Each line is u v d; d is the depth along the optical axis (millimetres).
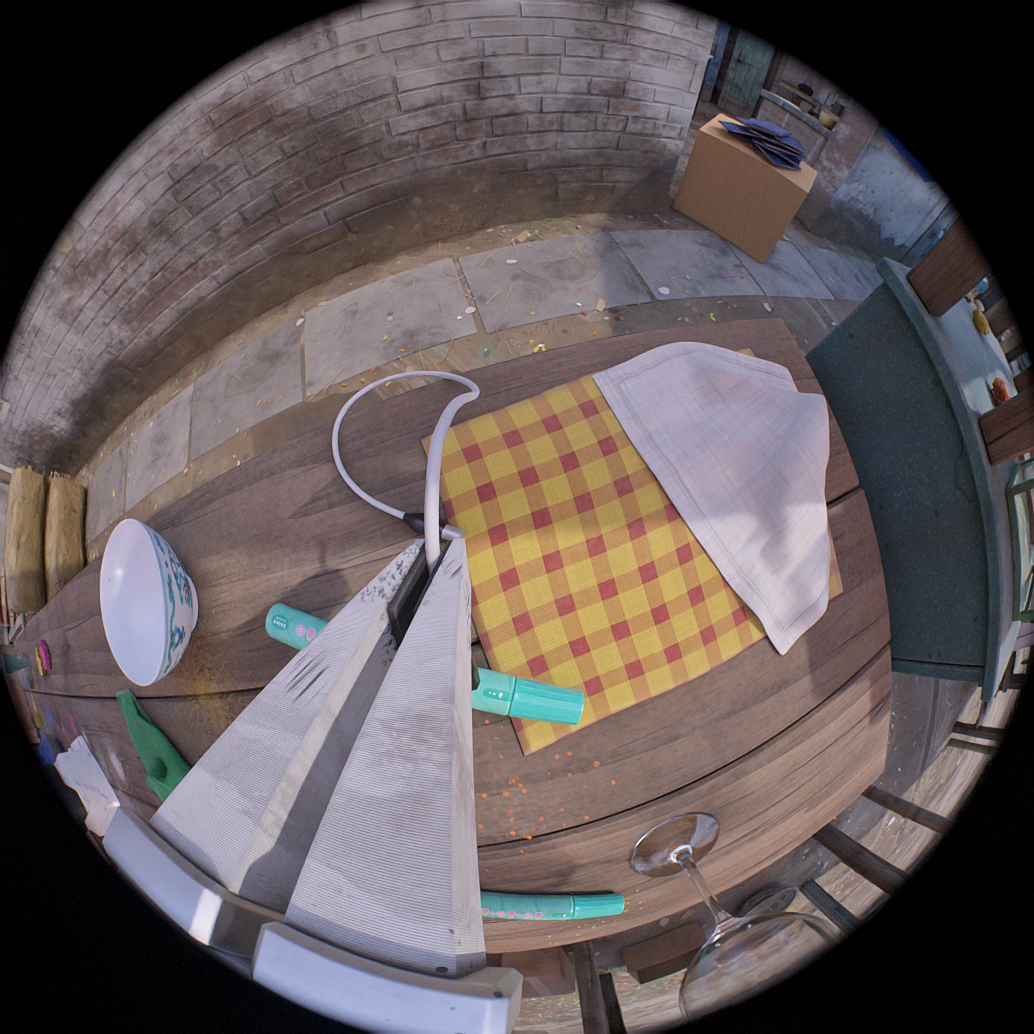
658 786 184
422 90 490
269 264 933
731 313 1098
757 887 697
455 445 221
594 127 737
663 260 1139
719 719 190
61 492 803
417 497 218
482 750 192
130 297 609
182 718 191
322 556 213
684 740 189
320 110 431
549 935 156
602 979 577
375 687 65
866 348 205
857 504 211
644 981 476
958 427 123
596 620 203
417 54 339
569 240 1157
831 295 1140
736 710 191
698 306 1101
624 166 938
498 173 916
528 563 209
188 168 345
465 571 94
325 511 218
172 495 1027
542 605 205
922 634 188
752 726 188
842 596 200
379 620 70
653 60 387
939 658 157
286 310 1142
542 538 211
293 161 576
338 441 226
